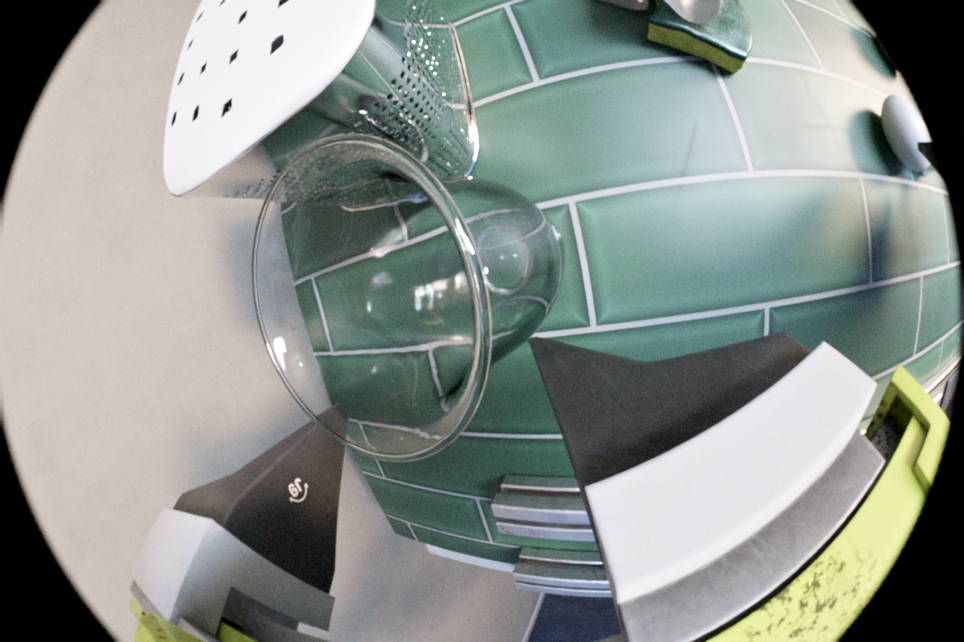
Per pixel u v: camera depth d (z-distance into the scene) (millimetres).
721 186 129
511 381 218
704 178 133
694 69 111
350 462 489
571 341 193
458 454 259
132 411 175
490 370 223
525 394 216
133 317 197
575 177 166
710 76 108
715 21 75
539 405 214
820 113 70
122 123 134
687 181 138
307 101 54
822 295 107
